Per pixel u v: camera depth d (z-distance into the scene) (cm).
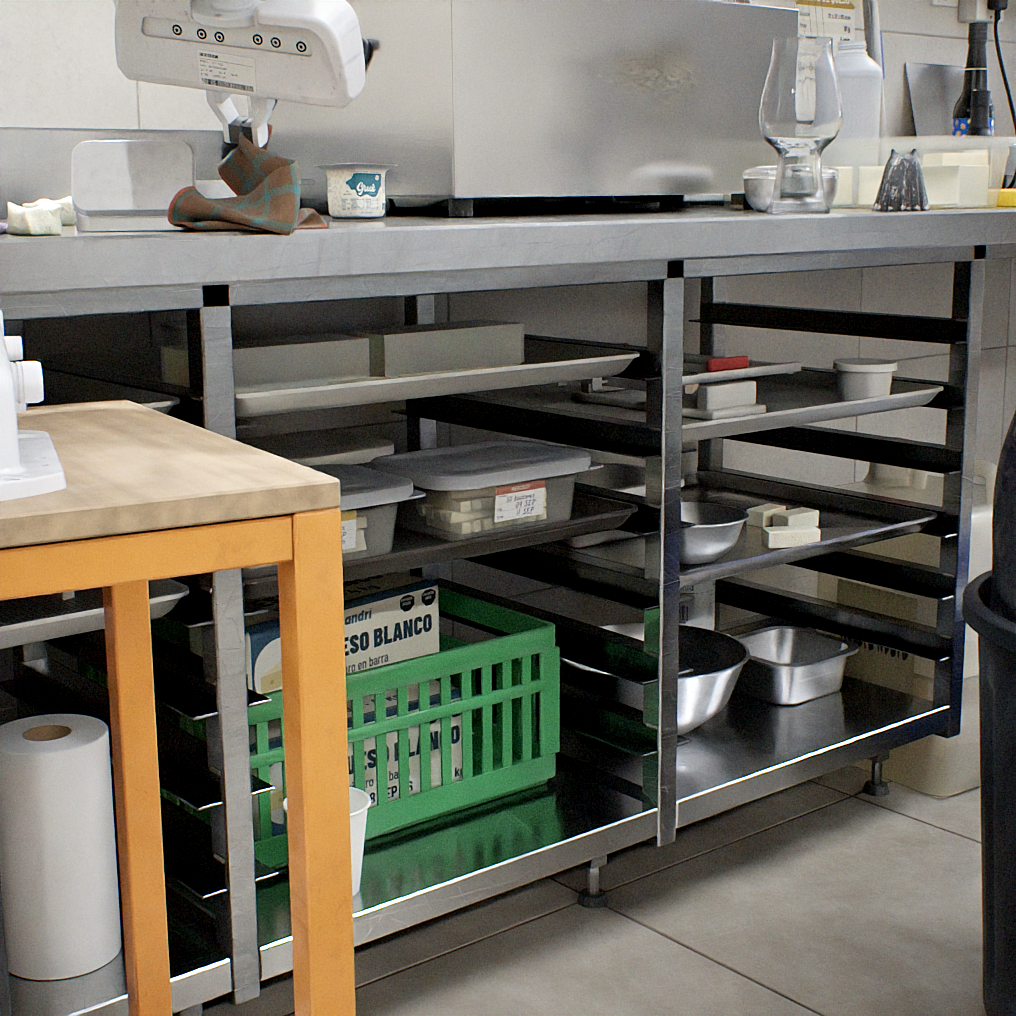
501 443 187.1
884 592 232.3
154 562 79.4
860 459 221.4
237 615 143.2
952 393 211.0
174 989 145.1
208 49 121.4
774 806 227.3
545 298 229.1
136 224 124.5
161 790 172.0
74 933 144.5
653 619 179.9
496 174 164.3
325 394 148.9
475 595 207.3
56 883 143.0
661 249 150.6
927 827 219.5
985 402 303.3
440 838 175.4
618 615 248.6
